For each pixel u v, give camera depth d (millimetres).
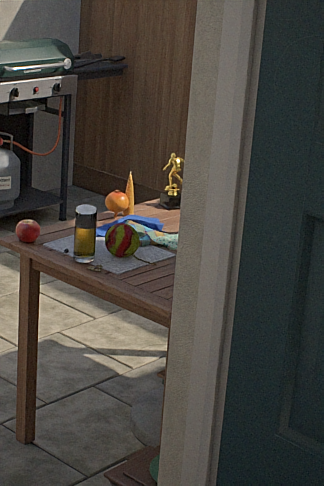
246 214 1641
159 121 5816
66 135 5566
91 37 6056
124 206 3429
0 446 3389
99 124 6161
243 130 1666
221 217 1785
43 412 3633
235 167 1686
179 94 5675
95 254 3103
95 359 4076
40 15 5852
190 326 1891
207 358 1878
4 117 5620
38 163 6171
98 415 3642
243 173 1693
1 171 5339
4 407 3646
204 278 1842
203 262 1836
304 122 1524
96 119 6180
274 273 1623
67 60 5404
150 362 4100
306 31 1489
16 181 5430
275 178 1584
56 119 6180
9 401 3691
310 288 1594
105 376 3940
